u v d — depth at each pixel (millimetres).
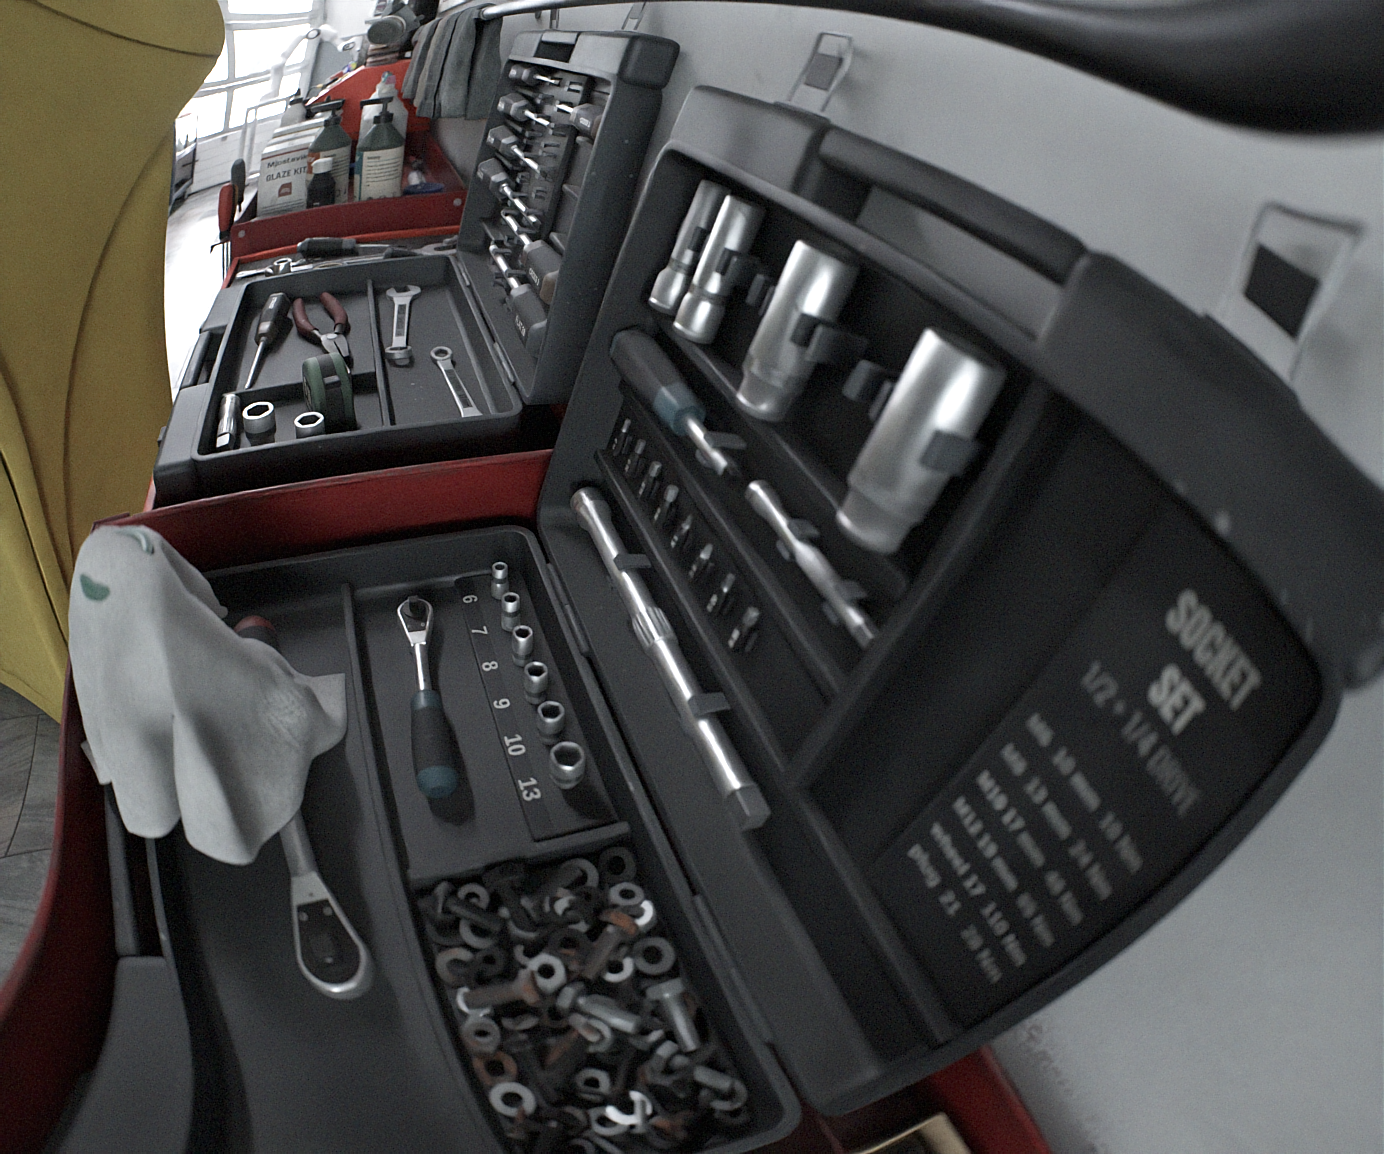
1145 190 178
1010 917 222
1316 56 77
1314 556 119
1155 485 193
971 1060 254
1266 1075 155
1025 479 235
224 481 507
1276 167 127
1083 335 179
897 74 266
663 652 401
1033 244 190
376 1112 245
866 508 260
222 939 293
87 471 962
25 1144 185
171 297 2650
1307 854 146
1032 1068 269
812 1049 278
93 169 698
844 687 289
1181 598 180
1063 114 196
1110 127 178
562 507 521
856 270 291
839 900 305
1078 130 193
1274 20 80
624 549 460
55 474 838
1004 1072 237
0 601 823
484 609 501
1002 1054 292
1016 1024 182
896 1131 260
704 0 268
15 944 738
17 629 863
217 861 328
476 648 474
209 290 2695
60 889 215
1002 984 220
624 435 468
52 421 792
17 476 717
